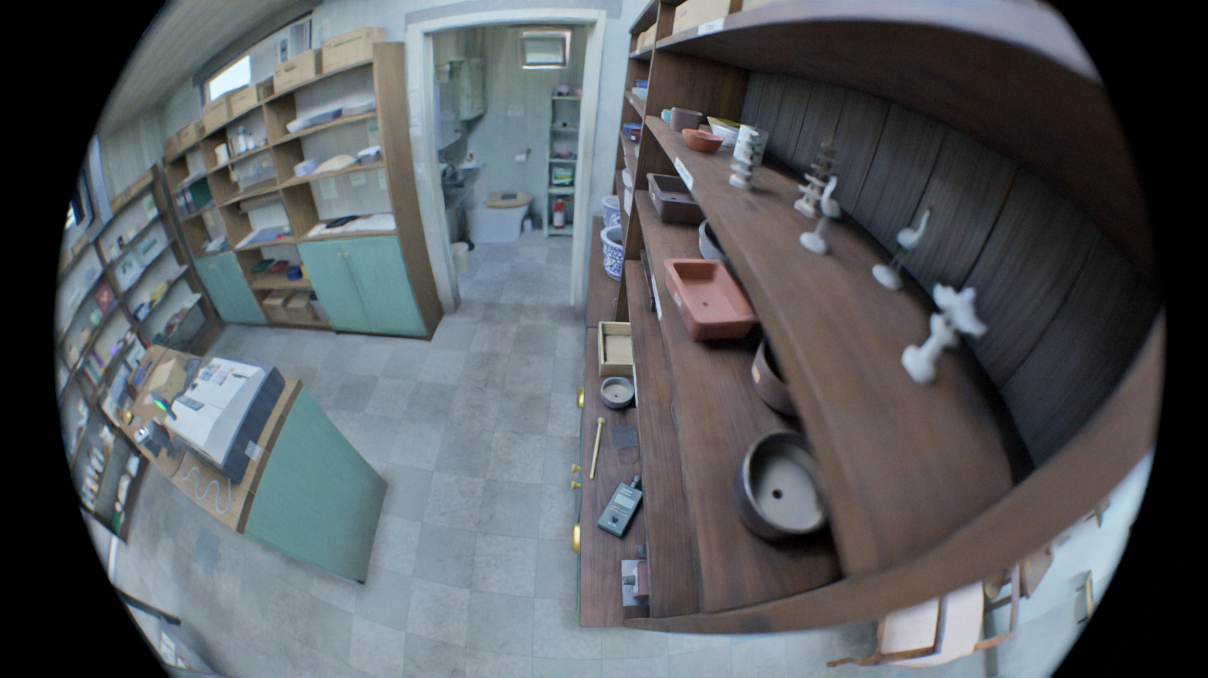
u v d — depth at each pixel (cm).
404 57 122.9
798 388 17.9
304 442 91.7
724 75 69.2
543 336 249.6
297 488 83.2
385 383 202.2
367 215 187.2
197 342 170.2
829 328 20.2
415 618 107.5
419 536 138.7
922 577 6.5
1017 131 7.4
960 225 22.1
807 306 21.7
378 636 94.5
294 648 68.5
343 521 108.4
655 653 111.5
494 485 166.9
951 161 21.4
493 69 244.8
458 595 121.5
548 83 260.1
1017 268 15.3
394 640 95.8
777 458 36.1
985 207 18.2
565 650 110.2
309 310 216.9
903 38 8.1
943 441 13.8
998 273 17.8
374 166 141.7
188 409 49.8
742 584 26.4
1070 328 9.2
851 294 24.0
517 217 320.4
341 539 103.7
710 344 50.3
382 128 128.6
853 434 14.2
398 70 122.9
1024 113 5.0
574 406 209.6
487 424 193.1
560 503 164.8
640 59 136.7
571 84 262.2
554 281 298.5
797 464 35.3
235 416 61.4
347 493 115.8
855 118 36.3
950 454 13.1
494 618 116.8
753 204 35.1
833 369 17.4
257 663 47.0
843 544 11.7
